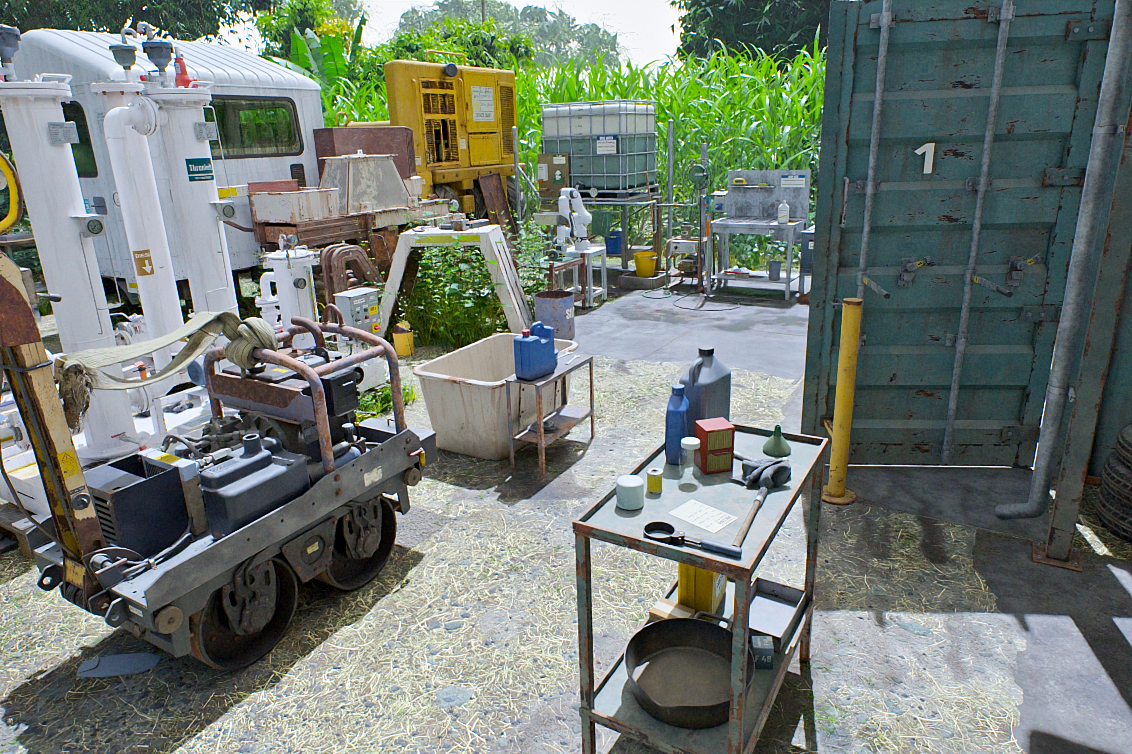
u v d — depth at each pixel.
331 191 6.982
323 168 7.393
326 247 6.658
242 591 2.497
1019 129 3.350
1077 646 2.545
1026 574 2.957
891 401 3.831
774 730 2.240
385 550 3.160
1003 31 3.179
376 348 2.966
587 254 7.603
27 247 8.695
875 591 2.890
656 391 5.210
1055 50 3.270
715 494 2.018
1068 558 3.007
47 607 2.976
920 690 2.378
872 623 2.705
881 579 2.965
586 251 7.693
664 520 1.892
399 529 3.464
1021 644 2.563
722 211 8.551
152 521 2.471
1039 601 2.789
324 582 2.951
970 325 3.672
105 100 5.102
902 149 3.455
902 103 3.364
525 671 2.523
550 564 3.148
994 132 3.363
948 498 3.575
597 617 2.791
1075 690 2.350
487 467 4.099
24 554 3.356
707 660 2.220
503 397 4.025
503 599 2.920
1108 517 3.247
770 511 1.918
